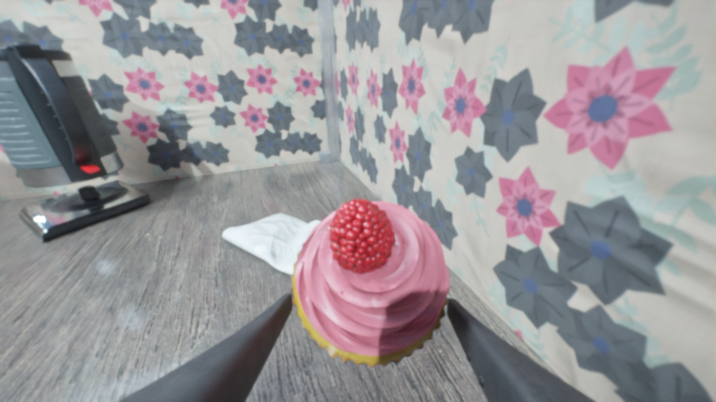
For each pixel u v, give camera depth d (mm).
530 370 67
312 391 245
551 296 246
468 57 288
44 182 470
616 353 204
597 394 222
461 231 349
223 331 303
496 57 256
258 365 84
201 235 477
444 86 332
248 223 510
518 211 263
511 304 292
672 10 148
